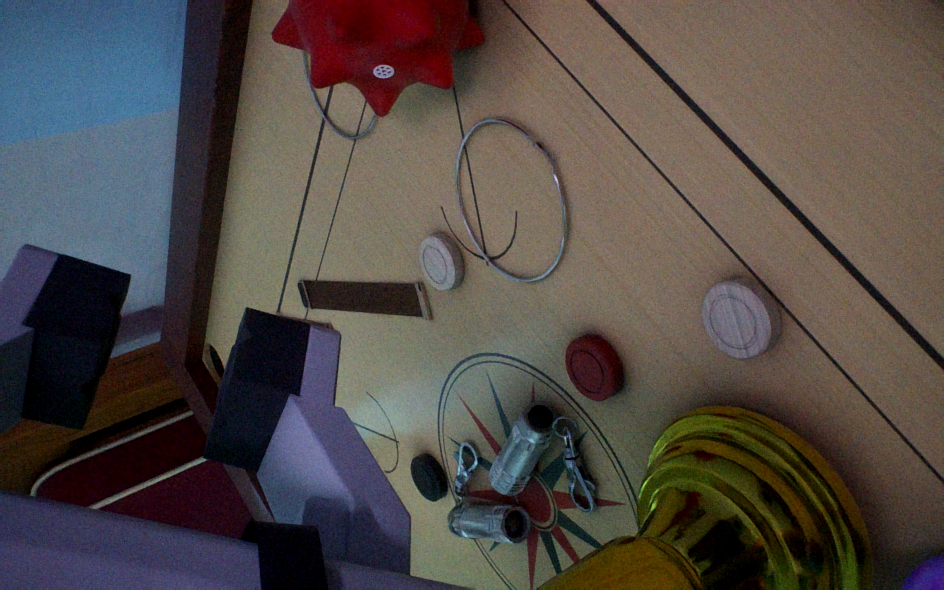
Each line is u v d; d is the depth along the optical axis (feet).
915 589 0.967
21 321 0.381
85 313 0.399
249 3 1.887
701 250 1.171
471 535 1.770
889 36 0.898
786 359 1.122
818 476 1.073
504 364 1.600
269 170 2.083
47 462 3.131
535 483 1.645
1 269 2.703
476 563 1.918
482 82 1.401
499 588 1.875
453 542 1.969
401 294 1.793
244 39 1.957
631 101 1.182
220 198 2.330
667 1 1.088
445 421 1.827
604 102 1.219
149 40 2.367
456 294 1.647
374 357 1.977
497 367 1.620
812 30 0.958
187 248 2.495
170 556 0.299
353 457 0.395
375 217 1.782
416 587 0.330
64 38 2.214
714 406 1.187
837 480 1.076
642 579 1.021
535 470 1.632
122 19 2.268
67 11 2.161
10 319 0.379
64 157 2.508
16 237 2.637
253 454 0.438
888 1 0.888
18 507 0.292
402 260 1.755
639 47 1.143
